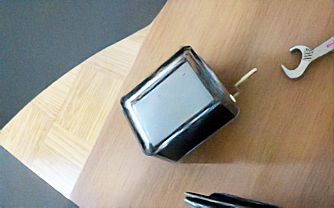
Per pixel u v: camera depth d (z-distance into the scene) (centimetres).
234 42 26.5
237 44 26.3
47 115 169.2
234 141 24.1
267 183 22.1
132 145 28.3
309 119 22.0
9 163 11.9
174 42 29.4
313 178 20.7
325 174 20.4
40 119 171.0
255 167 22.8
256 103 24.1
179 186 25.1
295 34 24.2
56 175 153.8
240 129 24.1
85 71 164.9
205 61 27.3
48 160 159.3
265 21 25.7
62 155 155.6
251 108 24.2
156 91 24.2
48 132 165.1
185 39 28.9
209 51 27.4
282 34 24.7
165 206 25.2
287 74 23.1
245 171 23.0
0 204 9.4
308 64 22.5
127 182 27.4
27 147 169.7
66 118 161.6
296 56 23.7
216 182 23.8
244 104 24.6
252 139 23.5
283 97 23.3
